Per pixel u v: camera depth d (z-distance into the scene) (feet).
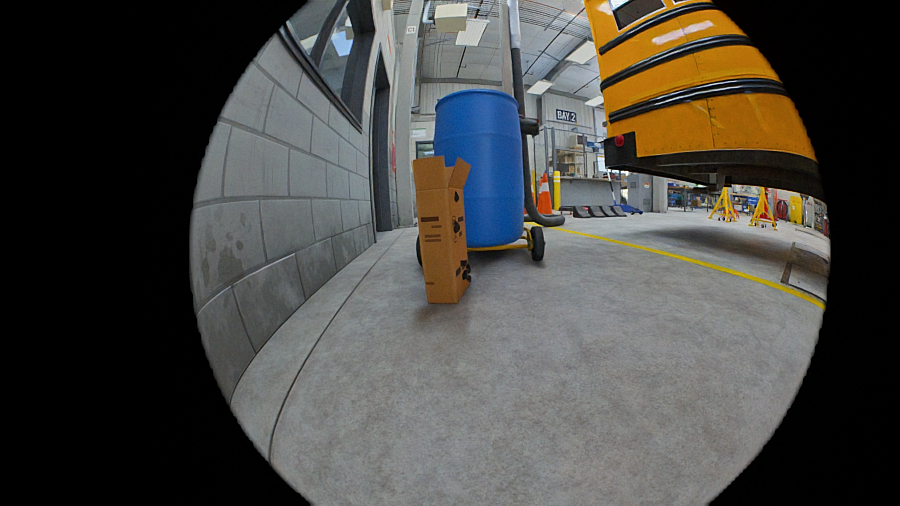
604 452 0.720
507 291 2.671
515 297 2.495
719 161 4.594
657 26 2.947
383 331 1.788
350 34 5.496
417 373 1.310
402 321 1.981
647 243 5.024
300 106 1.861
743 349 1.061
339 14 1.836
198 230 0.397
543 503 0.515
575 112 36.475
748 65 1.388
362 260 4.415
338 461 0.557
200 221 0.422
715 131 2.883
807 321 0.770
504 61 6.526
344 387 1.072
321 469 0.456
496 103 3.446
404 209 10.755
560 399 1.092
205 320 0.394
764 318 1.288
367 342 1.601
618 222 9.692
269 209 1.562
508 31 6.248
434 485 0.585
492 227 3.823
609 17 4.094
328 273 3.115
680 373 1.091
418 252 3.475
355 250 4.696
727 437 0.498
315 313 1.986
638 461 0.621
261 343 1.166
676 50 2.858
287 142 1.764
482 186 3.622
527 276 3.165
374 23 3.727
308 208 2.529
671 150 4.028
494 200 3.725
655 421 0.812
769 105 1.434
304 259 2.362
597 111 37.558
